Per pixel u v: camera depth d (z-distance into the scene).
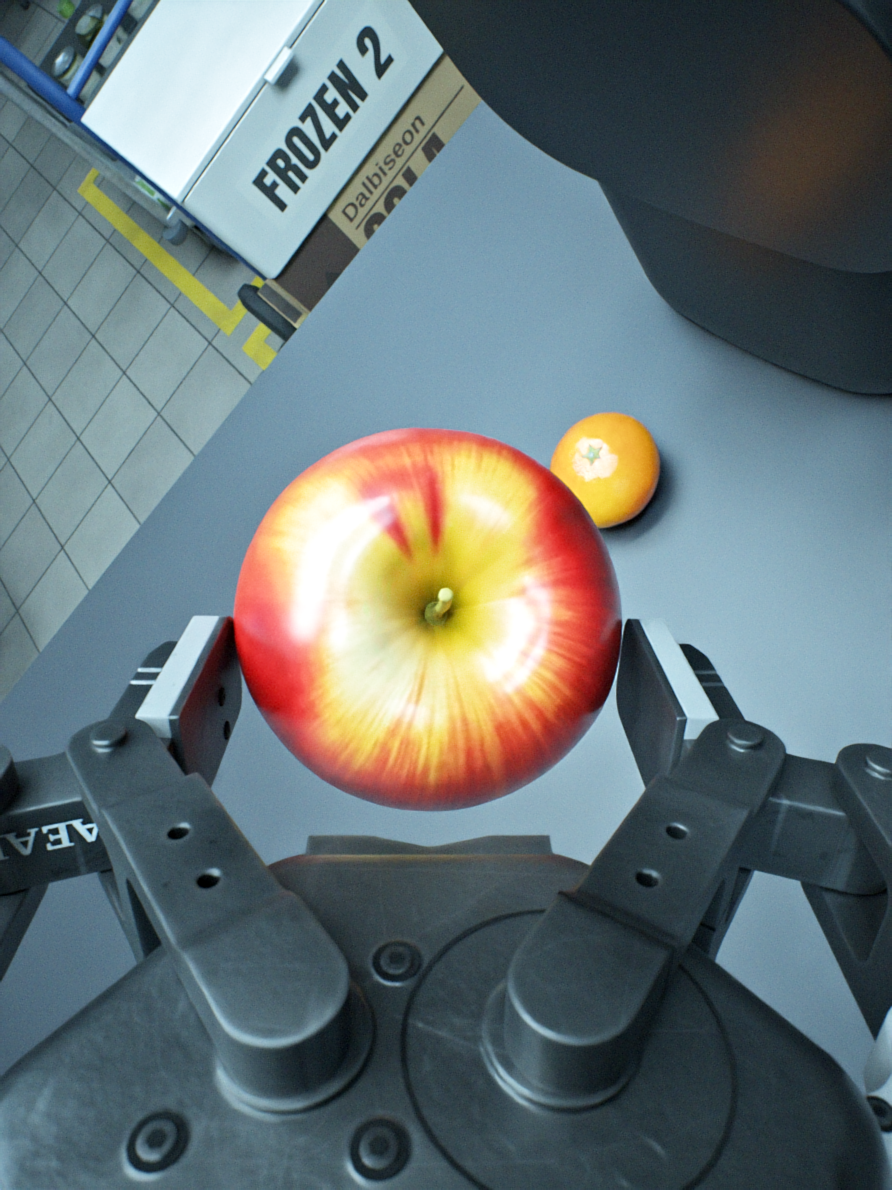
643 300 0.470
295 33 0.840
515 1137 0.067
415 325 0.551
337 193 0.992
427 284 0.554
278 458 0.587
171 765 0.110
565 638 0.136
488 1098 0.070
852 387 0.384
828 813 0.112
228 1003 0.069
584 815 0.421
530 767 0.143
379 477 0.137
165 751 0.113
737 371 0.432
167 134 0.905
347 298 0.589
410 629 0.142
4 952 0.107
